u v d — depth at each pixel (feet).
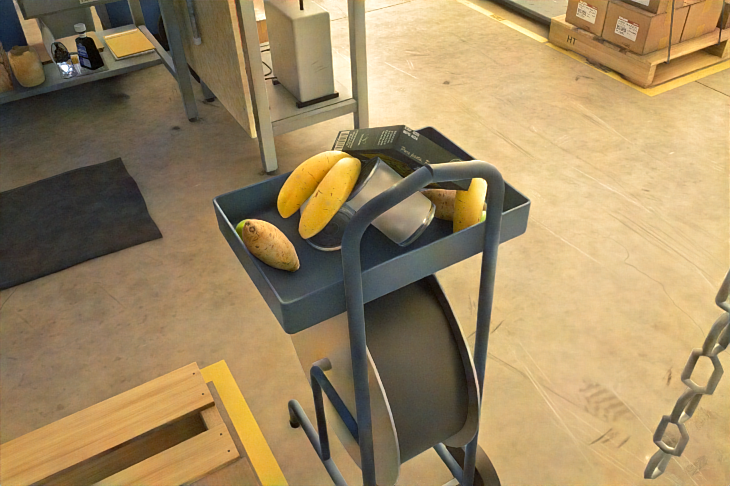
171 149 8.268
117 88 9.669
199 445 4.476
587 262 6.352
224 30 6.606
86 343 5.768
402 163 2.926
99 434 4.573
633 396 5.128
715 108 8.577
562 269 6.287
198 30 7.555
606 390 5.181
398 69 9.825
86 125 8.831
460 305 5.964
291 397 5.238
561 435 4.882
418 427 3.372
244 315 5.964
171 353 5.643
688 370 1.053
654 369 5.324
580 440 4.844
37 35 11.393
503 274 6.263
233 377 5.416
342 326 3.317
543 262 6.374
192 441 4.503
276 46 7.695
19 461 4.430
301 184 2.934
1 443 5.003
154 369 5.512
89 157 8.190
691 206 6.977
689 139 8.012
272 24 7.554
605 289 6.056
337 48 10.504
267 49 8.920
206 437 4.523
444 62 9.957
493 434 4.909
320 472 4.718
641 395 5.133
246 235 2.753
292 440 4.932
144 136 8.546
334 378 3.846
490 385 5.259
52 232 6.980
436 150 2.837
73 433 4.587
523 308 5.906
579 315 5.815
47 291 6.308
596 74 9.462
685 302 5.892
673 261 6.318
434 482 4.626
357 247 2.473
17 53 8.170
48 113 9.138
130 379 5.439
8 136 8.675
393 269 2.792
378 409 3.268
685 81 9.190
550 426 4.945
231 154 8.124
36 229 7.025
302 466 4.760
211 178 7.725
